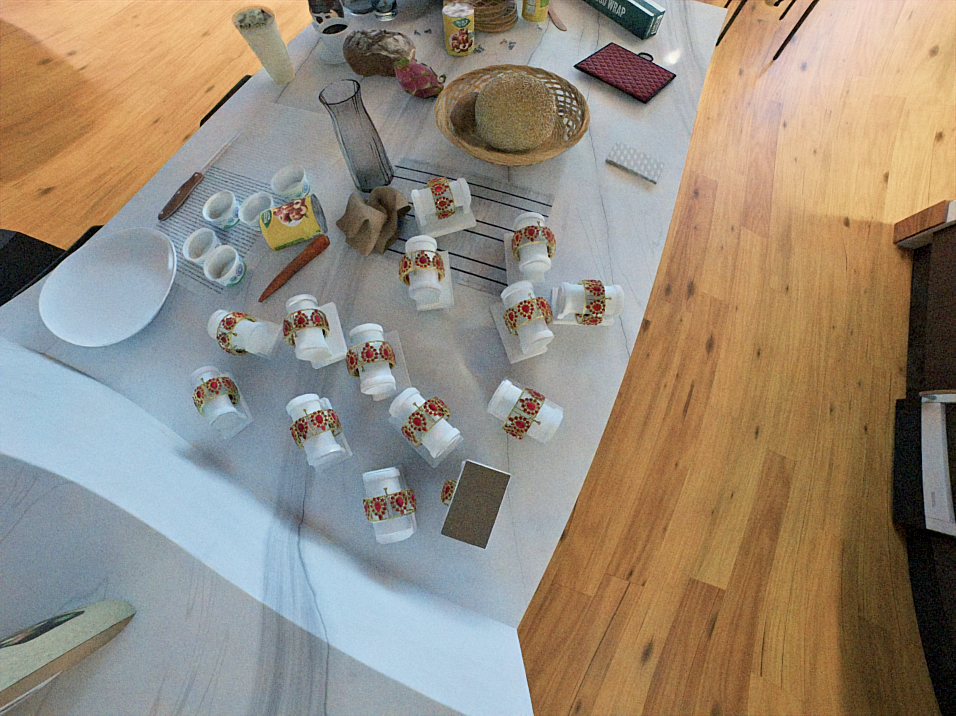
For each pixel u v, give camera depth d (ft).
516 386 1.749
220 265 1.939
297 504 1.608
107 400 1.575
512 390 1.554
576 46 2.665
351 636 0.919
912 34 7.120
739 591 3.886
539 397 1.546
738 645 3.702
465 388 1.790
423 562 1.551
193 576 0.878
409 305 1.912
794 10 7.516
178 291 1.931
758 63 6.968
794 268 5.299
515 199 2.112
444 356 1.835
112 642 0.833
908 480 4.143
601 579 3.972
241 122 2.365
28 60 6.433
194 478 1.347
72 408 1.343
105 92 6.330
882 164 6.083
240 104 2.430
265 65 2.323
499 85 1.741
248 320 1.752
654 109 2.434
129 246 1.984
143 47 6.761
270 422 1.719
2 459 0.967
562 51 2.633
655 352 4.812
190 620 0.845
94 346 1.731
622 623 3.803
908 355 4.858
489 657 1.128
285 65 2.373
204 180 2.189
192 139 2.318
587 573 3.996
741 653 3.678
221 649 0.827
